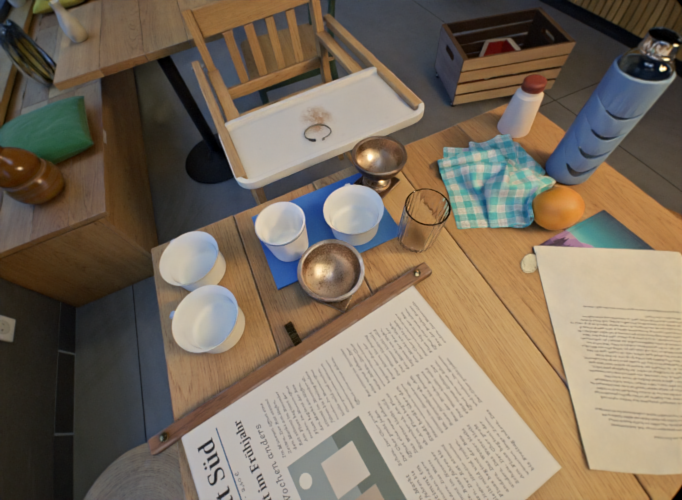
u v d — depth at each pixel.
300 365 0.448
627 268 0.474
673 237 0.493
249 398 0.434
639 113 0.427
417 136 1.707
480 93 1.684
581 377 0.412
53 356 1.193
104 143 1.286
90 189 1.141
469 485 0.364
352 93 0.799
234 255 0.570
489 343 0.446
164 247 0.597
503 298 0.476
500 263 0.504
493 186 0.542
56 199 1.136
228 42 0.926
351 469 0.383
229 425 0.420
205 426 0.423
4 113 1.439
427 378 0.423
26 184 1.036
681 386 0.393
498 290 0.483
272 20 0.929
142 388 1.200
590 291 0.462
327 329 0.464
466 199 0.571
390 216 0.569
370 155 0.584
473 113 1.749
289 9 0.929
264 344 0.482
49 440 1.046
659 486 0.348
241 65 0.992
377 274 0.519
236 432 0.415
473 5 2.338
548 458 0.369
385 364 0.437
